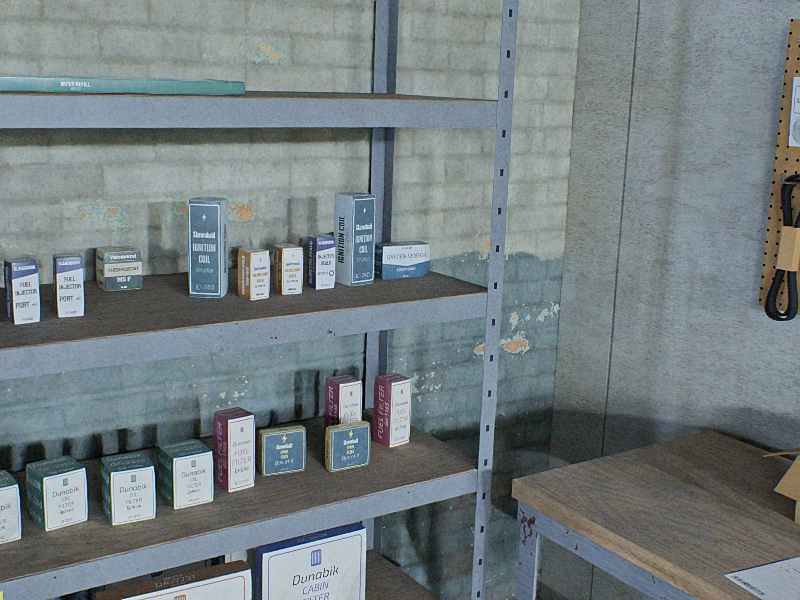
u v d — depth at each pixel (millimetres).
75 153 1995
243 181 2205
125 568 1725
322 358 2415
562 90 2660
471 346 2662
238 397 2308
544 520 1980
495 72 2530
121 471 1803
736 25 2246
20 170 1945
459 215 2554
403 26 2352
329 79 2272
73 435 2107
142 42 2024
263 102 1695
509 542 2886
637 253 2553
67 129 1981
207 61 2106
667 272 2477
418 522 2683
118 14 1986
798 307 2122
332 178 2327
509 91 1975
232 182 2192
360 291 2021
